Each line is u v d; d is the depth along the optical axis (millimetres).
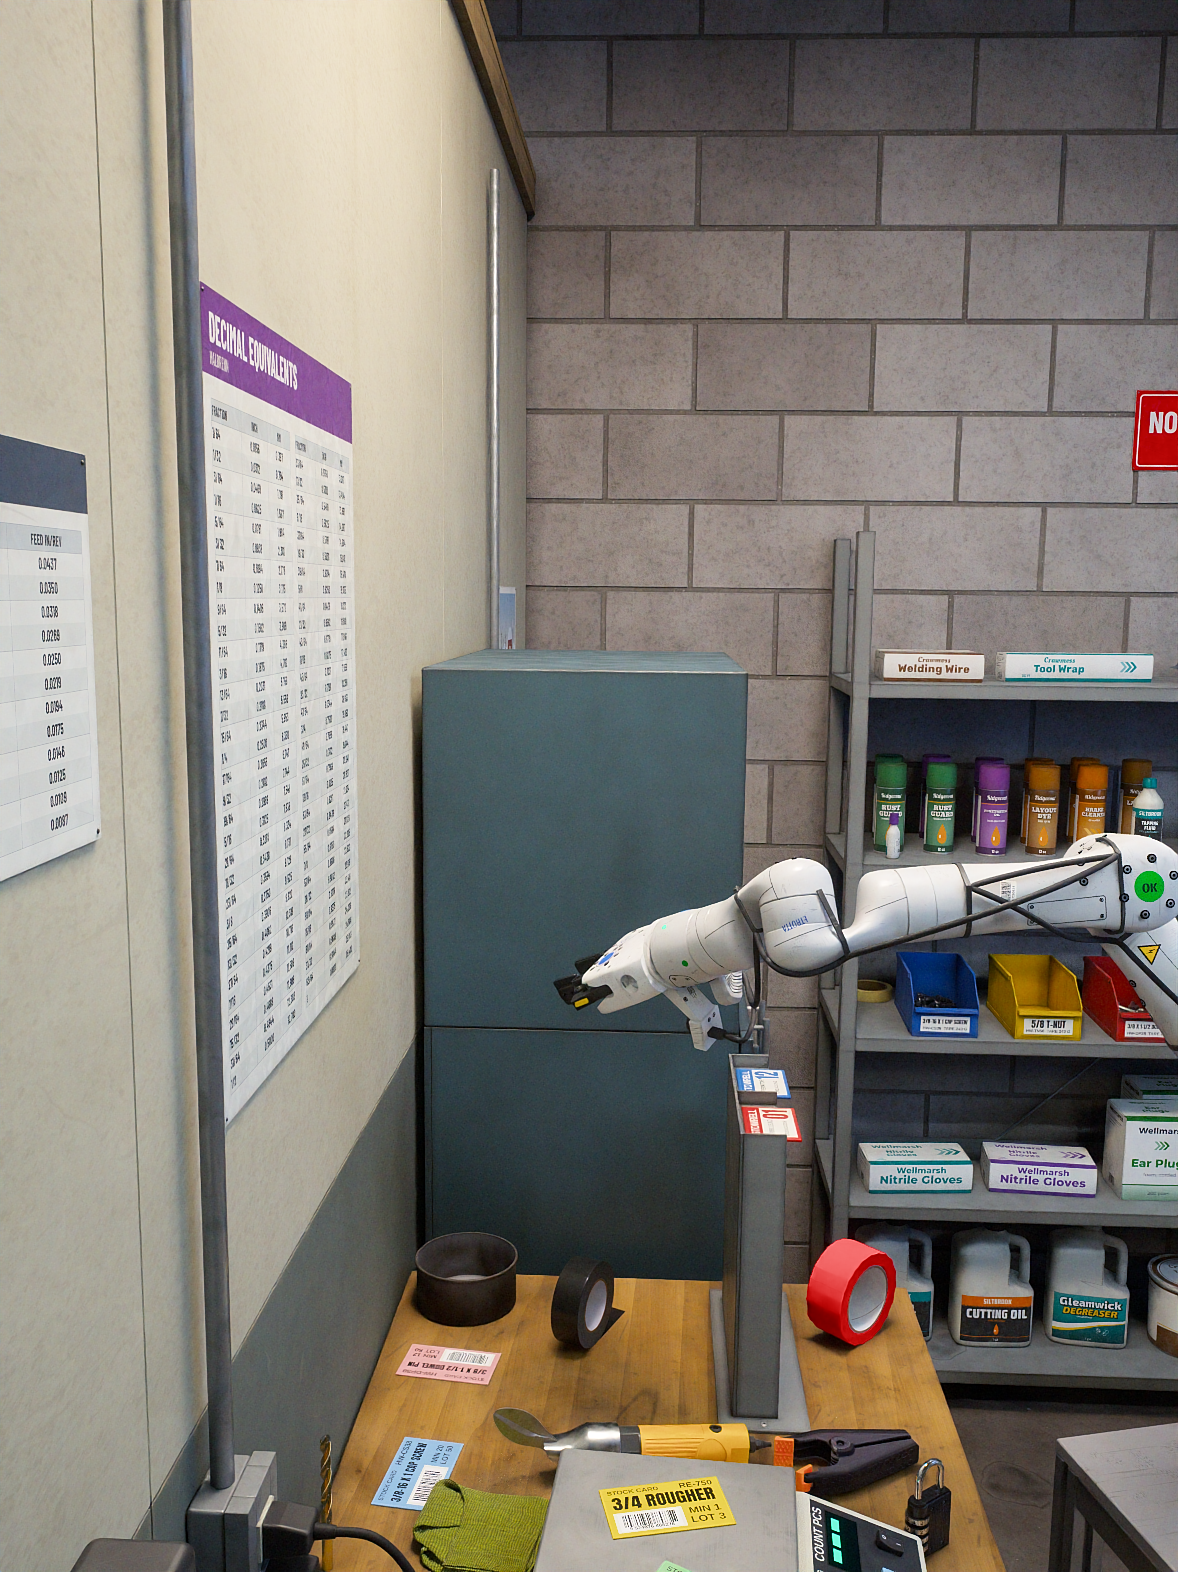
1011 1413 3055
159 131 859
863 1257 1627
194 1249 962
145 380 843
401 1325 1672
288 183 1152
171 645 896
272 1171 1157
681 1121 1814
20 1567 703
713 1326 1670
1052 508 3129
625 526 3181
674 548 3183
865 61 3012
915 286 3074
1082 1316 3098
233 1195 1050
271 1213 1156
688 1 3011
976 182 3037
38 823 702
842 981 2892
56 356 720
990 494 3131
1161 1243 3369
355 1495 1356
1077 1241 3096
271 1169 1153
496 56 2359
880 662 2934
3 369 662
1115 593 3154
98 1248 795
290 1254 1219
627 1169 1828
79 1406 772
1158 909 1240
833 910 1243
